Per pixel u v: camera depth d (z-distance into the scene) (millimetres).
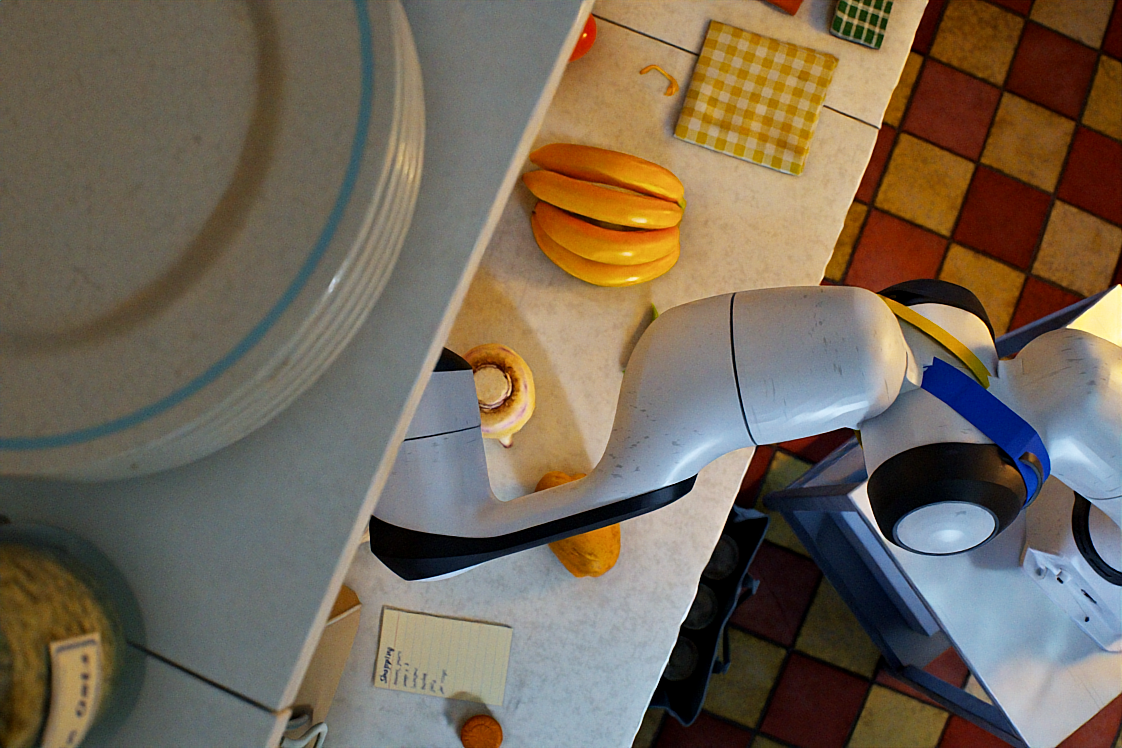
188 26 427
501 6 485
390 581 1282
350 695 1270
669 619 1267
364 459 467
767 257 1305
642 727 2010
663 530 1277
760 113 1318
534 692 1263
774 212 1311
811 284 1300
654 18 1339
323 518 465
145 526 467
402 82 417
